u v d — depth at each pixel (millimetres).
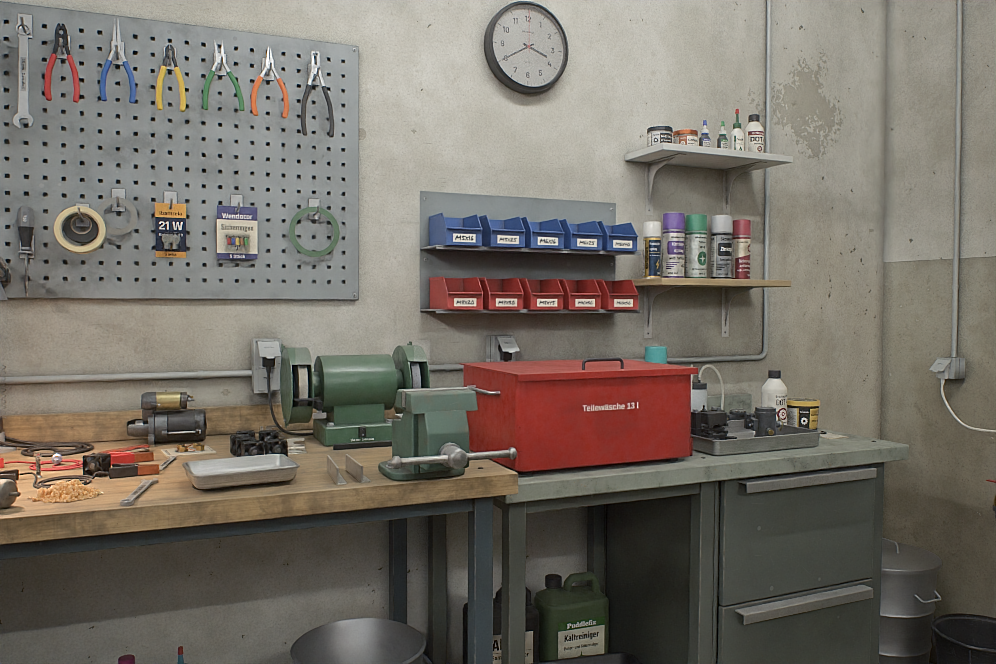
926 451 2713
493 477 1509
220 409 1954
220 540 1981
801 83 2685
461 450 1346
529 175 2289
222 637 1990
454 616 2240
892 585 2470
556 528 2362
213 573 1976
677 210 2498
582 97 2350
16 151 1764
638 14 2418
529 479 1657
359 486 1413
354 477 1486
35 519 1204
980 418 2531
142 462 1614
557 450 1698
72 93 1805
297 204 2017
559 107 2320
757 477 1910
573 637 2125
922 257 2718
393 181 2129
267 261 1992
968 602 2572
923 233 2713
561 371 1722
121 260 1858
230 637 1998
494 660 2031
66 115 1802
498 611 2048
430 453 1376
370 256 2111
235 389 1984
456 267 2207
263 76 1970
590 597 2158
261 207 1982
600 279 2261
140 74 1861
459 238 2041
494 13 2229
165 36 1880
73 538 1275
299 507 1364
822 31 2716
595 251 2226
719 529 1910
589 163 2366
